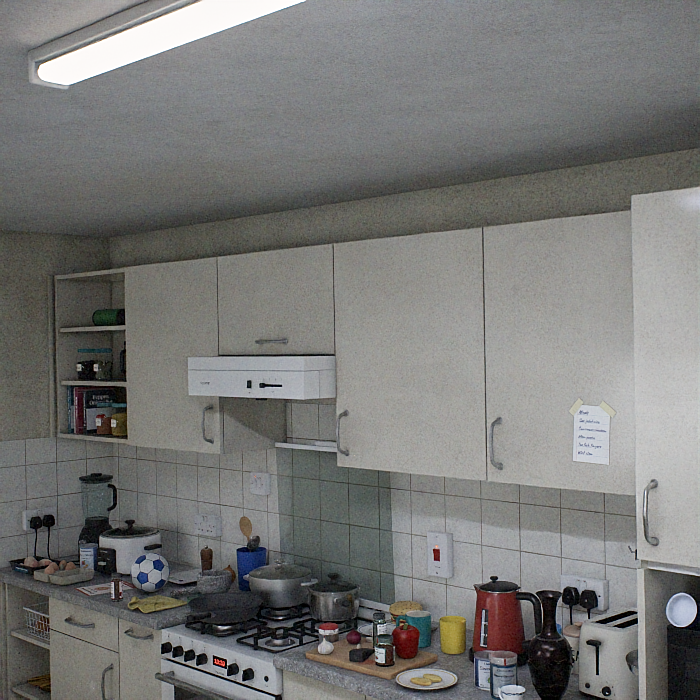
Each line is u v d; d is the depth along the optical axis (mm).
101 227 4430
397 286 3141
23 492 4512
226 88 2068
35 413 4564
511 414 2854
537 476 2798
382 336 3188
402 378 3133
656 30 1727
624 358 2609
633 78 2044
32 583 4153
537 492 3186
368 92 2121
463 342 2967
